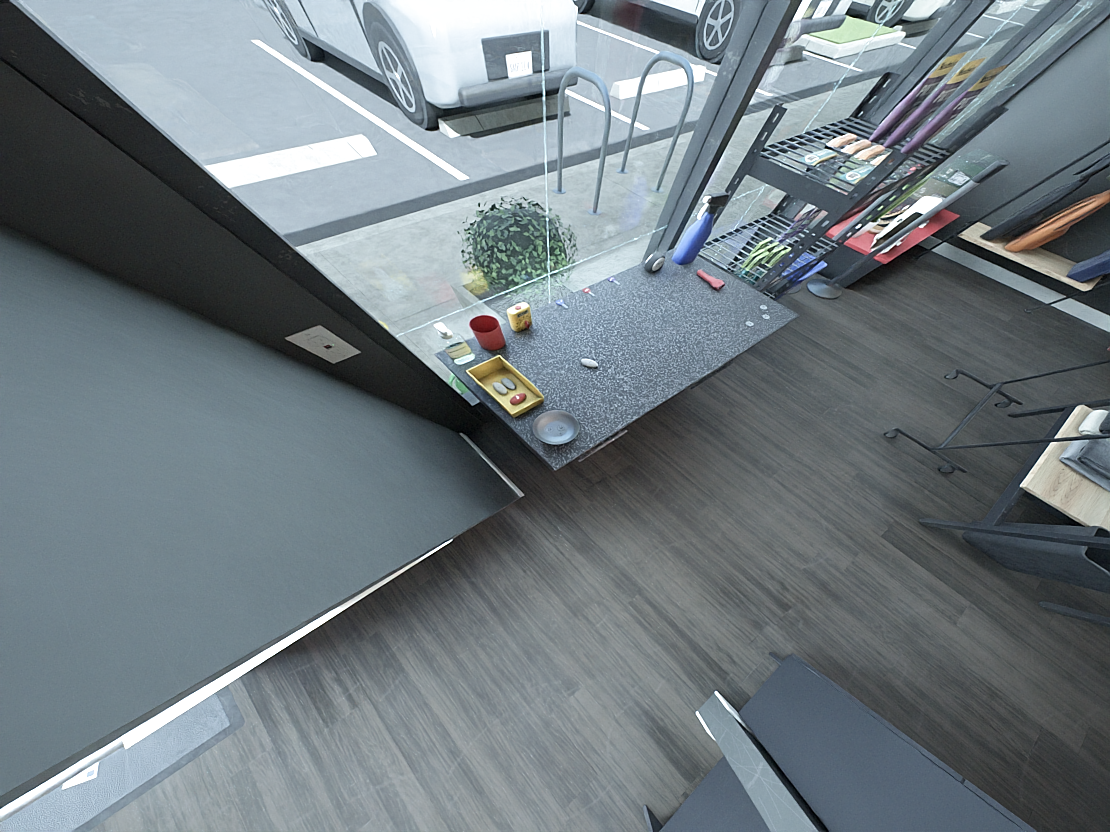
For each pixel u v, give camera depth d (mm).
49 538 131
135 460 185
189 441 227
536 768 1045
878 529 1477
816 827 725
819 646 1249
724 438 1652
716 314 877
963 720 1167
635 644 1218
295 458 310
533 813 998
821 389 1836
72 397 186
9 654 102
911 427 1750
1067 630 1325
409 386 852
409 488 474
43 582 120
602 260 2258
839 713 913
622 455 1576
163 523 169
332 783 1004
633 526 1421
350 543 272
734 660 1212
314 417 418
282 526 230
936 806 666
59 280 256
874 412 1782
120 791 967
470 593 1265
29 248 259
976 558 1441
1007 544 1323
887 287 2298
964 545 1465
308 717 1071
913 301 2243
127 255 317
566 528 1401
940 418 1789
